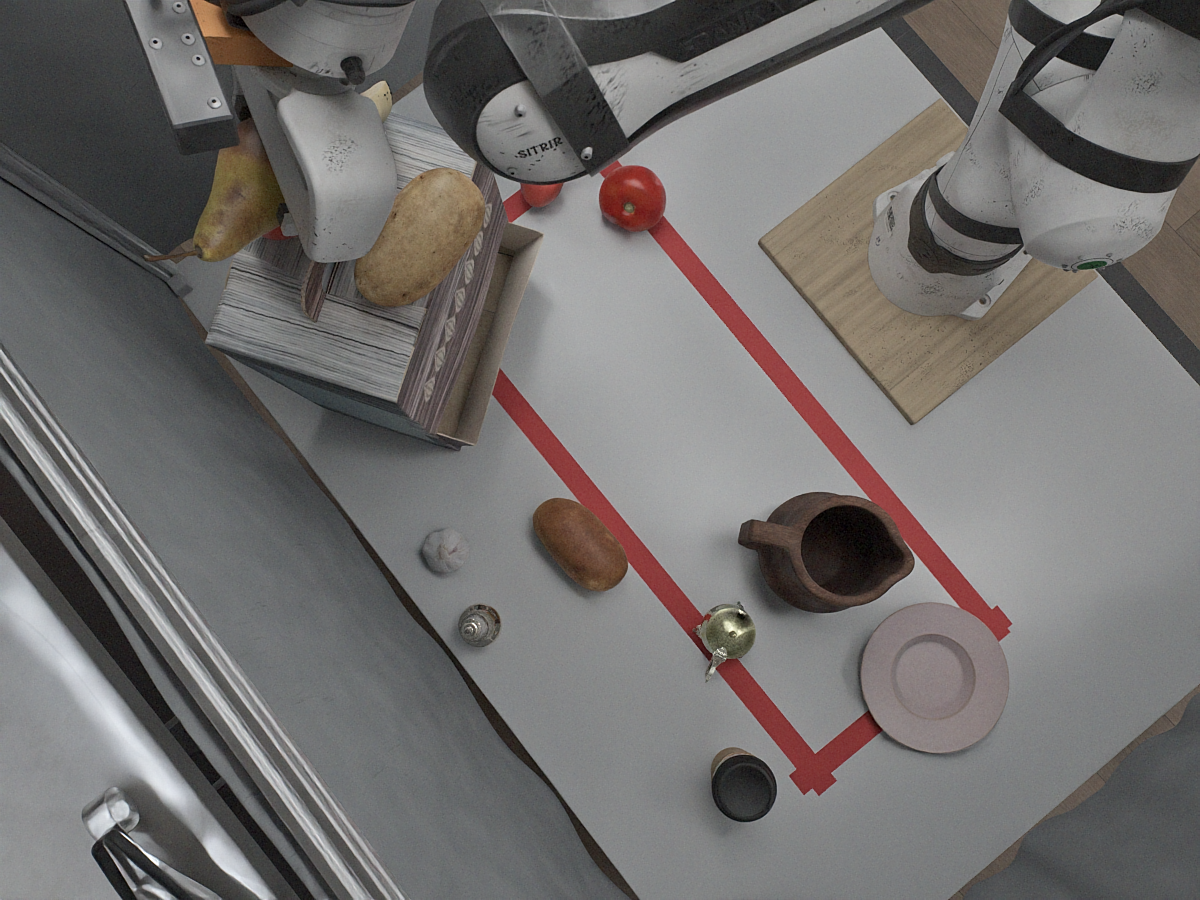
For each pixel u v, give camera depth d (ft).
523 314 3.404
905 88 3.504
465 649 3.261
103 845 2.760
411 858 1.801
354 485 3.331
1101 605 3.275
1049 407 3.359
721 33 1.158
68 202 2.707
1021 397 3.364
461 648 3.262
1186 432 3.347
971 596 3.279
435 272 2.276
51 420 1.509
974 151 2.575
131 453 1.965
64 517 1.448
